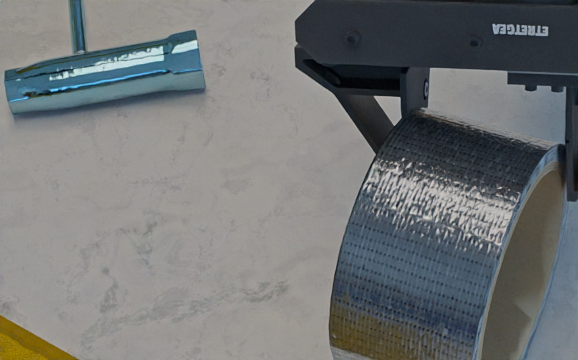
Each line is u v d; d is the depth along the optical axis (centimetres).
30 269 60.8
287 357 56.9
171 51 65.6
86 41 68.3
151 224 62.0
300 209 62.0
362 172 63.1
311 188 62.7
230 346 57.5
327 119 65.4
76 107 67.1
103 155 64.9
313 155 64.0
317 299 58.7
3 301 59.8
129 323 58.6
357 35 48.6
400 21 48.3
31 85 65.5
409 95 52.0
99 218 62.4
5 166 64.9
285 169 63.6
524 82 48.5
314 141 64.6
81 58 65.8
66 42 70.1
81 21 69.1
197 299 59.1
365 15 48.5
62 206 63.0
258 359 57.0
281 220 61.6
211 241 61.1
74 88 65.5
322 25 49.0
